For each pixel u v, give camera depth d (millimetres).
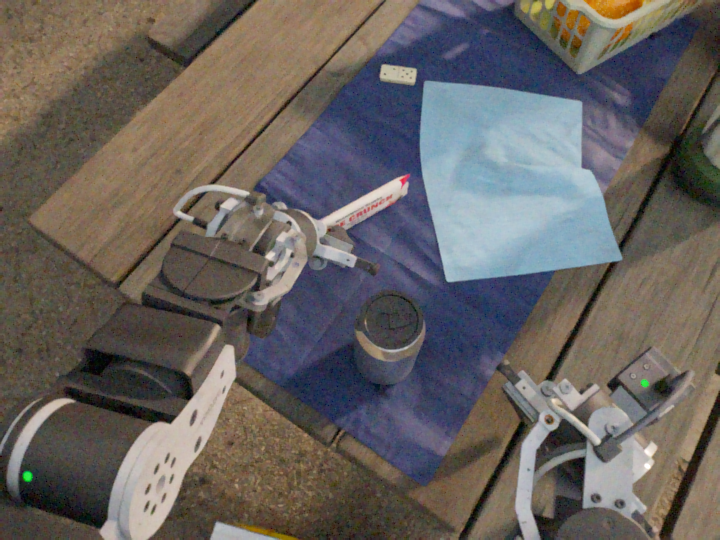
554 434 390
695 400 625
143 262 679
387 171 737
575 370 636
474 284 675
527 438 379
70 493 286
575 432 381
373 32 836
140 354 337
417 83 797
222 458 1305
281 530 1248
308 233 539
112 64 1771
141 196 716
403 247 693
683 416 618
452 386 625
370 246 692
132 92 1728
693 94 801
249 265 399
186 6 1275
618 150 758
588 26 754
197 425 341
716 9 870
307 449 1318
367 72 803
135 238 692
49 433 296
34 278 1476
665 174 746
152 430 302
